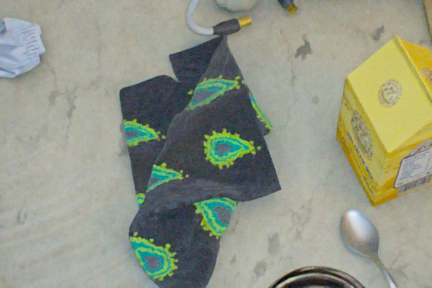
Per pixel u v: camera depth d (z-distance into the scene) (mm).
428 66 870
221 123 928
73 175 954
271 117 982
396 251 915
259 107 963
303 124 979
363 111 870
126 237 924
